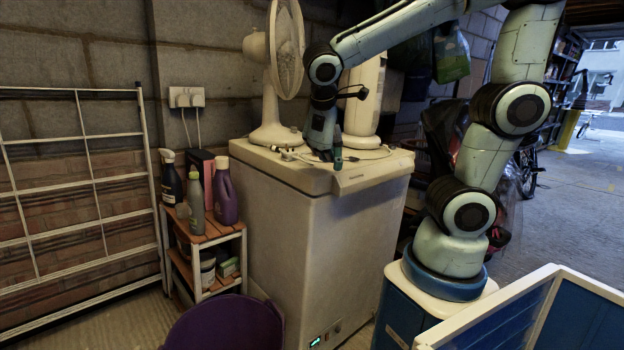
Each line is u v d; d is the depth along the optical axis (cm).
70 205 116.9
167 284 153.3
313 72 59.2
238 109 142.5
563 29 555.0
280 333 98.5
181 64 119.3
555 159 484.7
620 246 222.7
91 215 122.8
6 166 101.8
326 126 69.2
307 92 182.3
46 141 102.1
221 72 131.4
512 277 177.1
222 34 126.7
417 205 226.5
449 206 64.0
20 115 100.3
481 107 61.4
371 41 57.3
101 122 115.7
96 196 115.0
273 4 88.9
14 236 108.6
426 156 304.2
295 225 90.9
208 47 124.7
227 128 141.5
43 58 100.0
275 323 103.9
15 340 118.6
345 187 84.3
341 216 94.0
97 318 130.9
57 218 115.4
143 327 127.5
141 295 145.0
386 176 98.2
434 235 69.7
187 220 113.3
